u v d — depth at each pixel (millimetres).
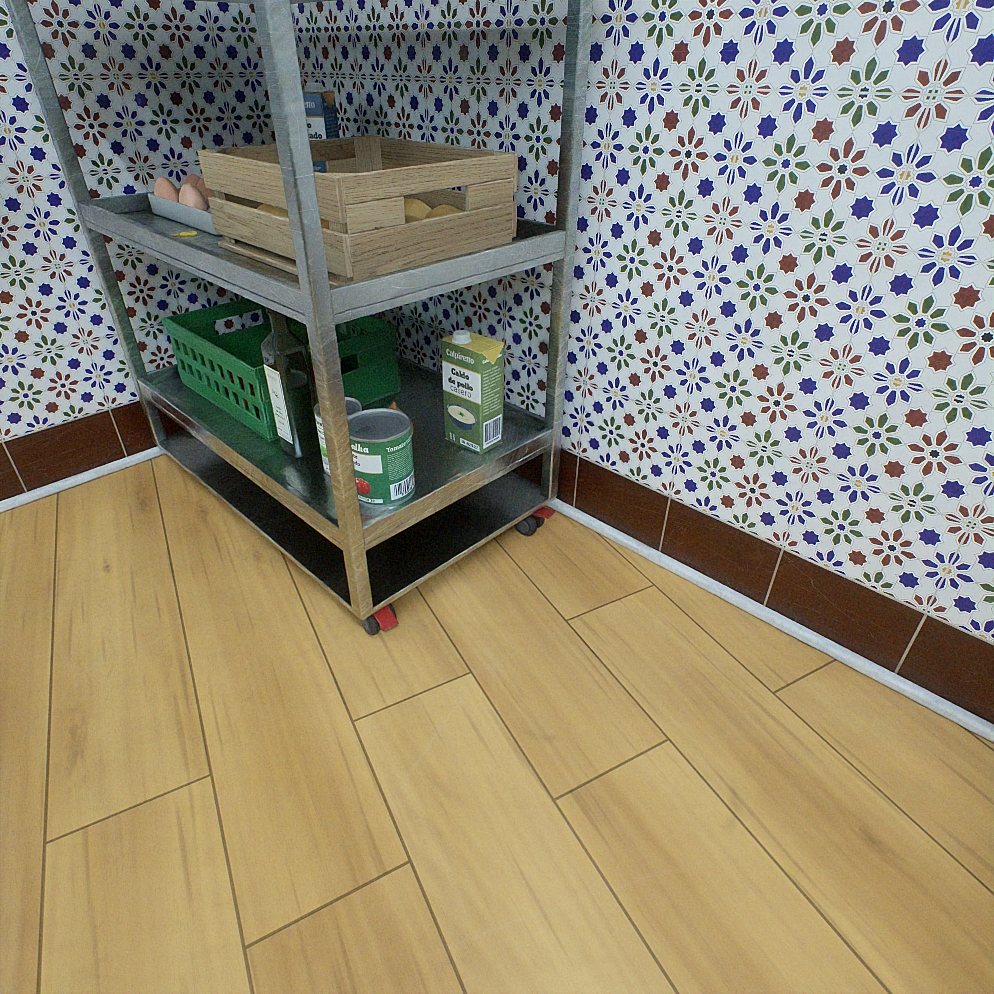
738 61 783
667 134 877
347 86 1284
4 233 1157
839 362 838
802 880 732
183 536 1252
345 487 839
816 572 979
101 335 1332
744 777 835
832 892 721
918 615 896
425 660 995
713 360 962
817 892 721
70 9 1104
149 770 843
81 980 654
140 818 790
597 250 1027
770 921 697
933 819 790
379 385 1281
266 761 853
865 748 870
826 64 723
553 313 1032
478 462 1096
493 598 1109
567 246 966
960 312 727
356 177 733
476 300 1268
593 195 993
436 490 977
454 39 1060
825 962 666
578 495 1281
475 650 1012
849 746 873
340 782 829
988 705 878
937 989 648
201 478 1279
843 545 934
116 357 1369
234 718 908
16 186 1144
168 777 835
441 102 1132
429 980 652
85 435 1385
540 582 1142
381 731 891
